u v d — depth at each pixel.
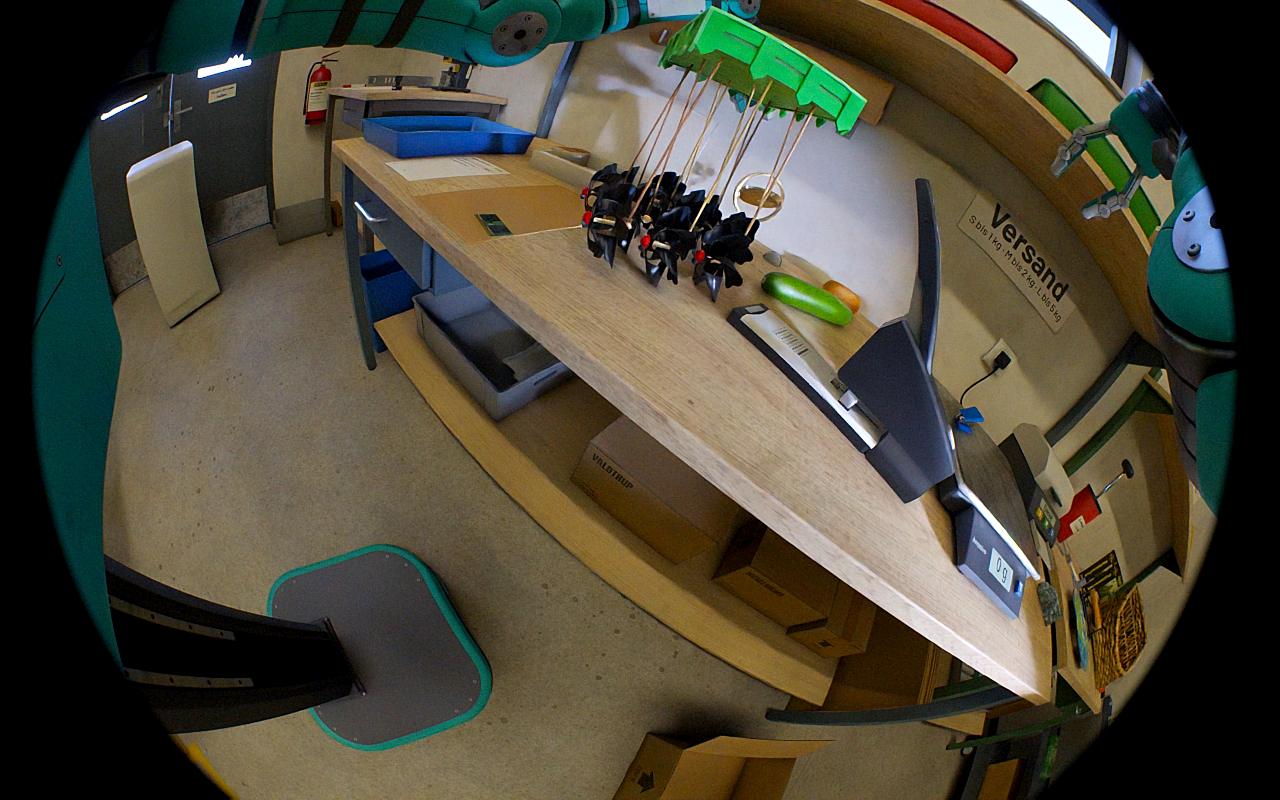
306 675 0.179
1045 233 0.352
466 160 0.554
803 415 0.315
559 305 0.300
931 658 0.425
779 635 0.715
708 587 0.788
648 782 0.360
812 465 0.266
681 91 0.729
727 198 0.824
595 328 0.294
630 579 0.747
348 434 0.876
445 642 0.446
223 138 0.631
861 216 0.651
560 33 0.211
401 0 0.091
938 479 0.248
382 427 0.955
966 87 0.256
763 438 0.269
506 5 0.144
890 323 0.295
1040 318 0.434
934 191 0.512
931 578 0.206
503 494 0.983
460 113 1.006
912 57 0.295
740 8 0.238
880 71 0.434
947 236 0.539
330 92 0.799
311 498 0.677
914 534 0.244
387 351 1.171
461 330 1.139
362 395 0.995
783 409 0.309
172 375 0.518
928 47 0.232
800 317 0.515
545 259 0.352
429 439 1.007
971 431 0.378
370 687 0.300
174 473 0.372
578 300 0.316
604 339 0.287
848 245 0.702
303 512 0.635
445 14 0.127
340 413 0.908
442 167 0.485
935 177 0.495
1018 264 0.434
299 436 0.774
